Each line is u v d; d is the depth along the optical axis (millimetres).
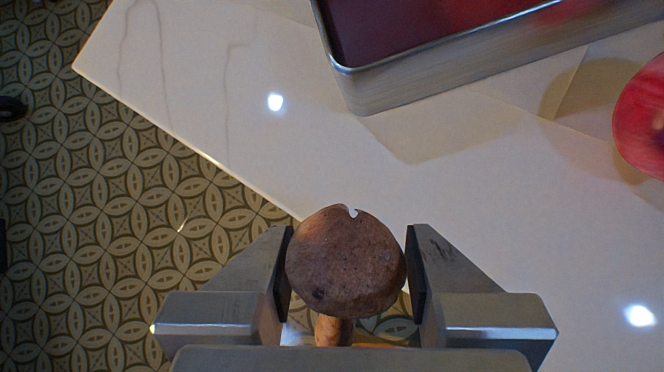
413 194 204
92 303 1241
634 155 160
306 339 1091
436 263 99
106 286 1240
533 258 188
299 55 229
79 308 1248
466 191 199
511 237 191
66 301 1261
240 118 230
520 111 199
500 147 199
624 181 185
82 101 1362
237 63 236
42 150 1367
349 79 159
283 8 234
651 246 179
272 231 116
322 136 219
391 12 173
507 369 64
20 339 1275
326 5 180
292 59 229
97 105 1347
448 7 168
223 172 1215
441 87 194
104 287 1241
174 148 1262
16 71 1442
